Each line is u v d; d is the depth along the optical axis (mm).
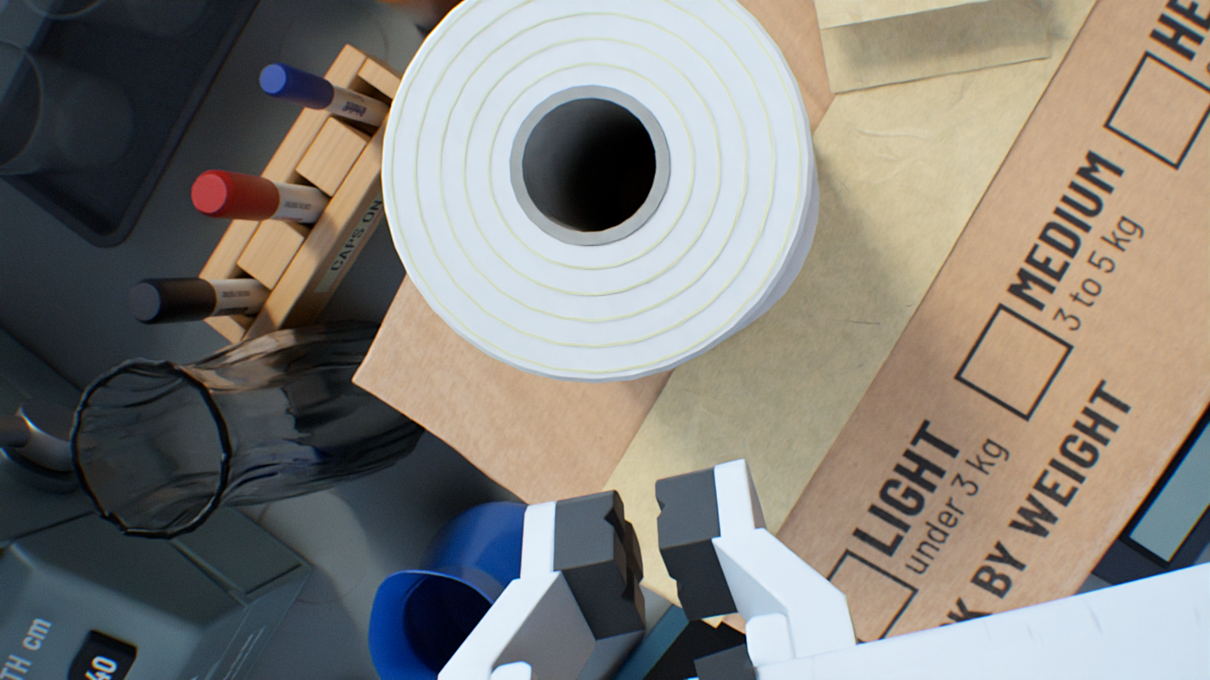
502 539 526
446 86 231
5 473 511
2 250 651
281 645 630
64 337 646
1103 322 312
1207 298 307
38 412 526
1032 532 319
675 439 333
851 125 321
